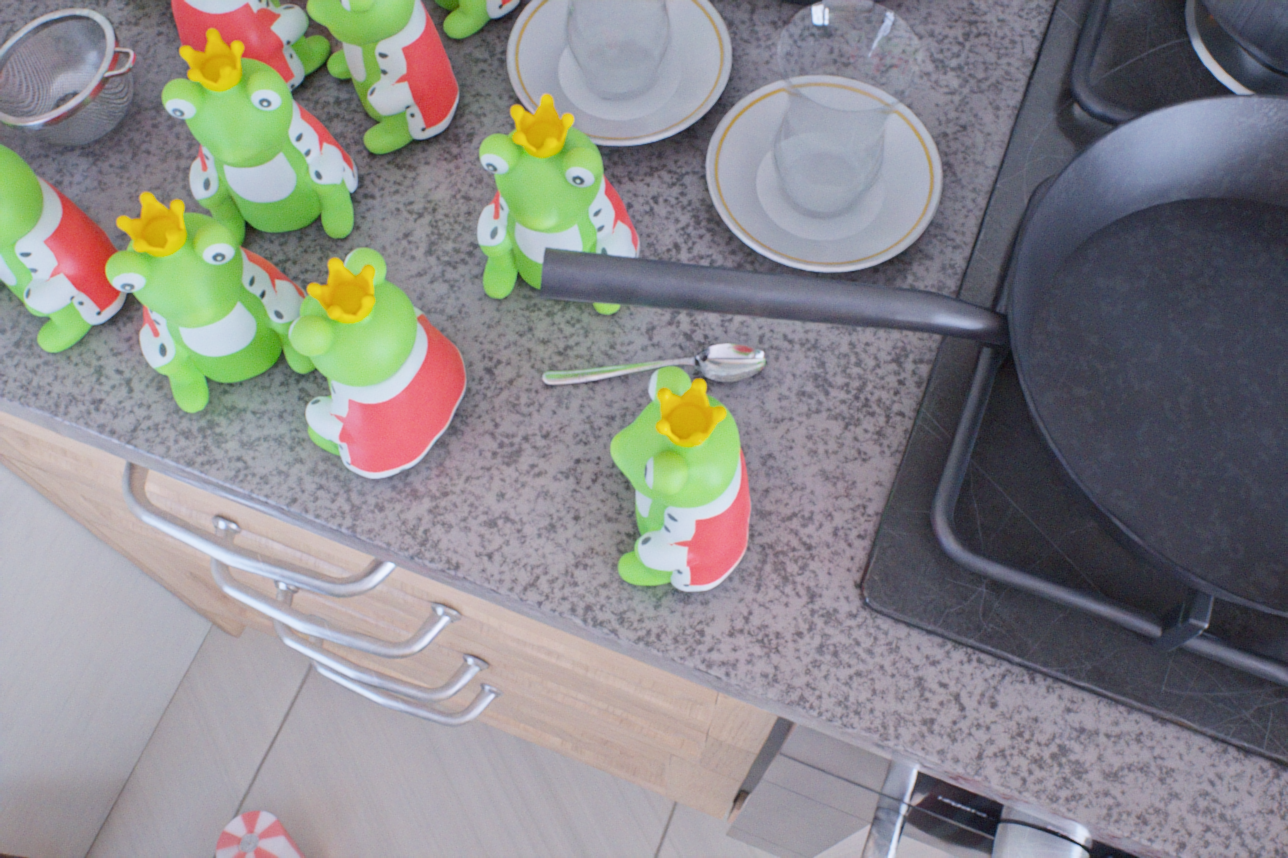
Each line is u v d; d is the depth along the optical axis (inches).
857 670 20.11
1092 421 19.62
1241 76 24.52
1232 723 19.53
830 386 22.18
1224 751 19.58
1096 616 19.73
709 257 23.27
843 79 24.04
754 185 23.67
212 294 19.44
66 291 21.34
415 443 20.77
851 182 23.72
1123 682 19.79
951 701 19.91
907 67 25.08
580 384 22.21
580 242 21.37
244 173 21.72
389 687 35.23
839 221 23.36
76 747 48.61
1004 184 23.65
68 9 23.88
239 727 54.70
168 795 53.53
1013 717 19.80
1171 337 20.22
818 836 33.78
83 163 24.16
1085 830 19.79
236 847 48.69
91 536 44.39
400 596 31.84
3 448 34.26
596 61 24.91
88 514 39.34
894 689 19.99
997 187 23.63
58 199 21.13
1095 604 19.65
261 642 56.24
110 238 23.46
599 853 52.54
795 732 22.64
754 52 25.24
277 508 21.53
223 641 56.26
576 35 25.16
